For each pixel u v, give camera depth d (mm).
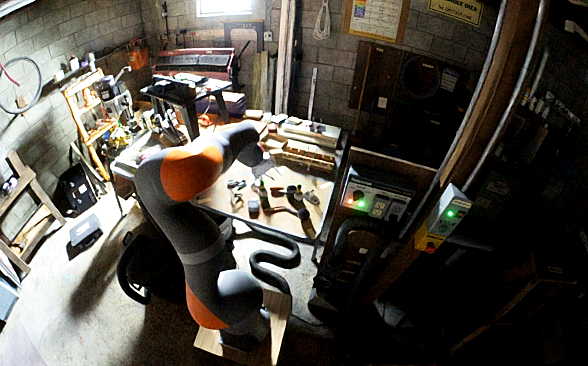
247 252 1958
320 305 1591
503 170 1856
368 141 2950
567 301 962
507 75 374
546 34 1135
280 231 1066
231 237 2058
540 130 1554
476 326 1399
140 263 1170
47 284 1348
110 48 2284
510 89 391
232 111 1764
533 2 221
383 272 1104
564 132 1631
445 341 1298
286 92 2684
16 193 1192
